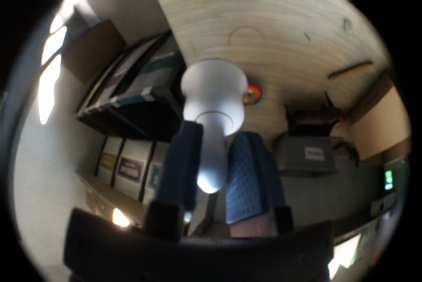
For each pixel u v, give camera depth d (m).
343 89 0.120
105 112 0.614
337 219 0.309
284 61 0.150
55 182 0.399
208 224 0.433
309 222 0.401
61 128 0.466
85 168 0.731
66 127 0.515
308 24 0.061
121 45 0.714
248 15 0.093
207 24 0.122
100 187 0.559
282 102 0.255
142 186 0.655
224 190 0.590
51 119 0.356
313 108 0.226
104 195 0.463
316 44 0.084
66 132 0.520
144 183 0.663
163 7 0.089
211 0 0.079
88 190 0.543
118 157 0.790
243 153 0.059
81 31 0.315
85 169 0.730
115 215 0.427
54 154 0.412
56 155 0.431
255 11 0.082
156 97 0.305
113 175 0.741
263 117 0.342
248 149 0.054
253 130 0.436
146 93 0.289
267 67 0.178
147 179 0.677
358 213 0.225
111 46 0.627
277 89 0.222
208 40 0.153
